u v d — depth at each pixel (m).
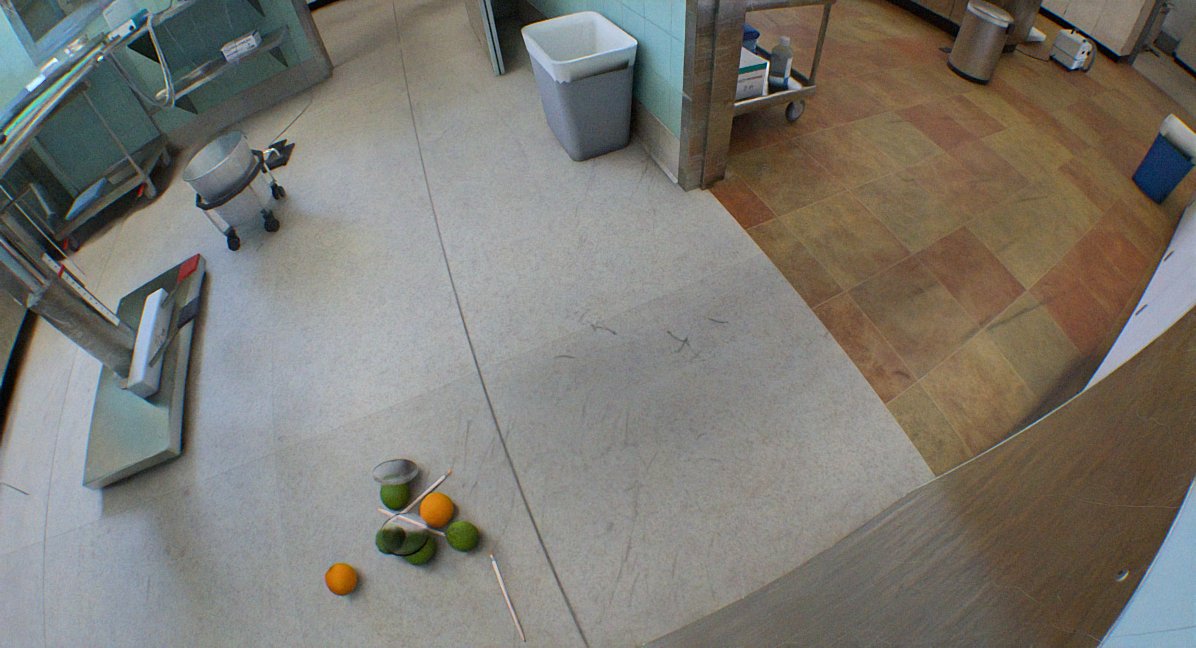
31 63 1.000
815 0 1.150
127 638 0.561
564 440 0.942
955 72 1.931
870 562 0.425
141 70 1.494
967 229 1.254
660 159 1.462
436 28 2.417
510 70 1.945
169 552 0.730
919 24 2.366
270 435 0.945
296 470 0.894
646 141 1.513
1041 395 0.900
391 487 0.826
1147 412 0.183
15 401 0.946
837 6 2.454
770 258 1.210
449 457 0.923
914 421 0.909
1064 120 1.734
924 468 0.842
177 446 0.873
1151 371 0.231
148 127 1.717
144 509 0.787
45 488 0.756
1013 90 1.883
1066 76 2.124
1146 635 0.055
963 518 0.338
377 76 2.075
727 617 0.581
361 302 1.185
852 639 0.231
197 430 0.943
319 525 0.820
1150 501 0.108
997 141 1.564
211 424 0.956
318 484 0.877
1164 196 1.286
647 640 0.696
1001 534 0.229
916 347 1.021
